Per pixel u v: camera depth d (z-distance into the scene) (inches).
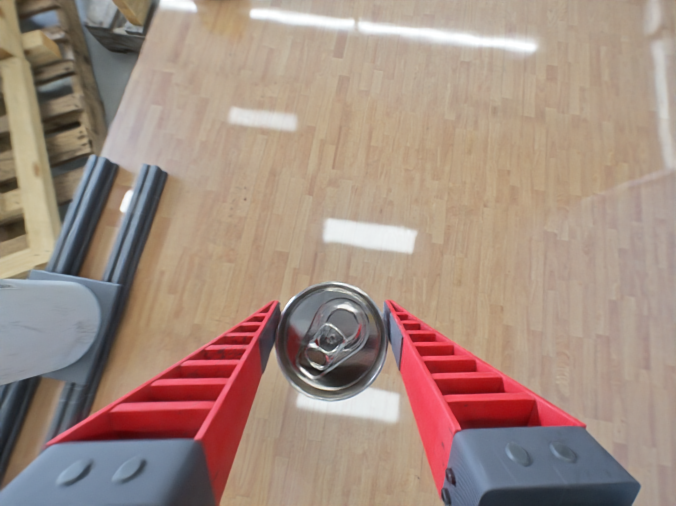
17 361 7.46
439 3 14.16
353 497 9.58
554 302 11.01
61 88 50.19
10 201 38.28
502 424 2.87
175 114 12.74
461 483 2.23
